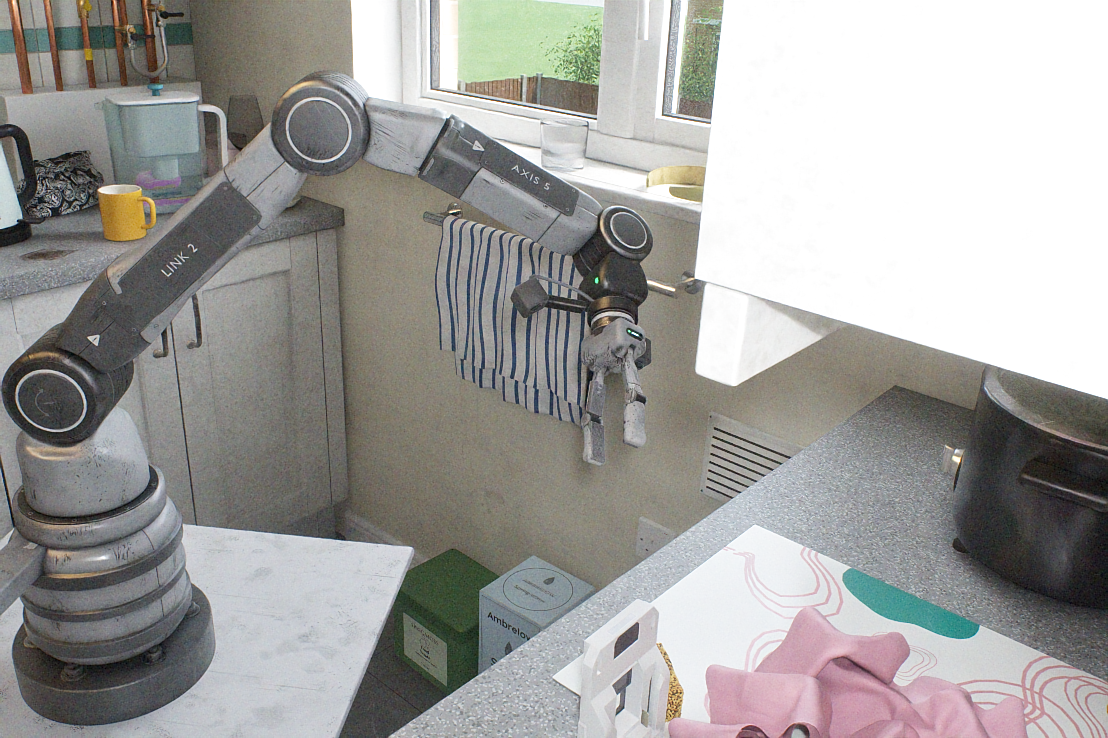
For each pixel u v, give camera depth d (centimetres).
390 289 215.0
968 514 98.5
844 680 76.1
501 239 176.1
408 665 213.7
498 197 85.9
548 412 186.4
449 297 190.6
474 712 77.3
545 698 79.1
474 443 210.5
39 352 86.8
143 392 195.3
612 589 93.1
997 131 26.2
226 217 84.2
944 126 27.1
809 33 29.0
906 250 28.8
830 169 29.7
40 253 178.9
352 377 234.8
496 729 75.7
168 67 237.3
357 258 220.0
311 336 223.4
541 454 197.0
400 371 221.1
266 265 208.3
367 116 82.4
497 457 206.6
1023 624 90.7
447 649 200.5
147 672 98.3
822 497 110.7
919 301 29.0
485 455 209.1
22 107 205.3
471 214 190.9
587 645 66.3
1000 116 26.0
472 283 184.8
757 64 30.4
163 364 196.6
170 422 201.9
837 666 77.3
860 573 97.0
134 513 94.2
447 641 199.6
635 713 72.7
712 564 97.3
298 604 116.7
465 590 207.0
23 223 187.9
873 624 89.6
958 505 101.2
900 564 99.0
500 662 82.9
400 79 212.5
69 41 217.9
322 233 216.9
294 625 113.1
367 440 238.2
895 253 29.1
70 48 218.5
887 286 29.6
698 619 89.2
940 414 132.5
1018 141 25.9
